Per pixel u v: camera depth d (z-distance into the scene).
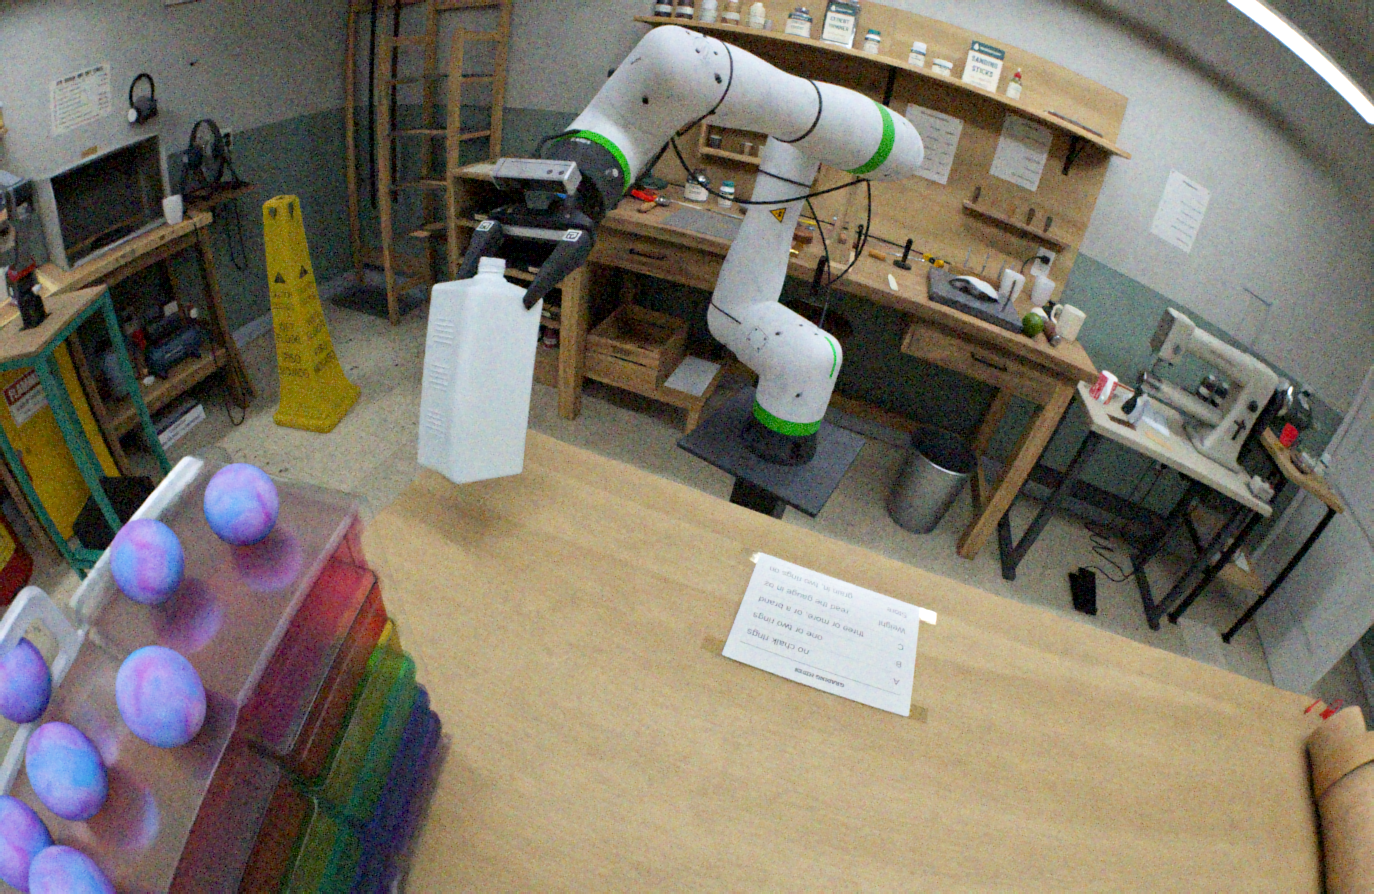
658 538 0.652
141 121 1.324
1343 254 1.084
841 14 1.485
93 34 0.867
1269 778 0.399
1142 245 1.601
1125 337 1.821
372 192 2.616
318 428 1.991
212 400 2.052
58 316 0.834
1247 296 1.459
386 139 2.105
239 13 1.490
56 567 1.190
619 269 2.514
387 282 2.569
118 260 1.191
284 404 1.973
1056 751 0.472
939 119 1.671
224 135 1.785
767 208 0.960
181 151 1.615
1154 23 1.097
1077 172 1.563
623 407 2.423
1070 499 2.288
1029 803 0.426
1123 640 0.600
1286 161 1.075
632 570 0.610
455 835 0.363
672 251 1.731
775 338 0.983
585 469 0.725
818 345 0.945
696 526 0.675
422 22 2.040
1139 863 0.354
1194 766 0.439
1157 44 1.141
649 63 0.496
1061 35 1.309
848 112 0.648
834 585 0.627
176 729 0.120
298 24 1.831
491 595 0.554
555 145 0.563
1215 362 1.330
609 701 0.486
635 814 0.406
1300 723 0.461
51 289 0.983
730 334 1.066
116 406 1.457
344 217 2.794
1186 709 0.508
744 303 1.045
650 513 0.681
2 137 0.700
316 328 1.888
